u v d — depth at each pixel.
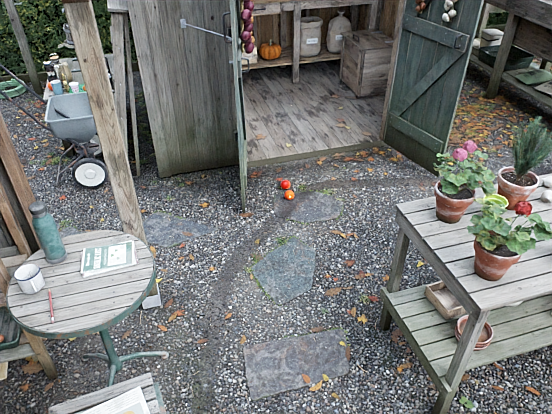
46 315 1.659
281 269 2.813
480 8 2.812
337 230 3.100
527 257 1.757
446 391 1.900
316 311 2.567
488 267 1.612
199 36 3.042
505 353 2.008
